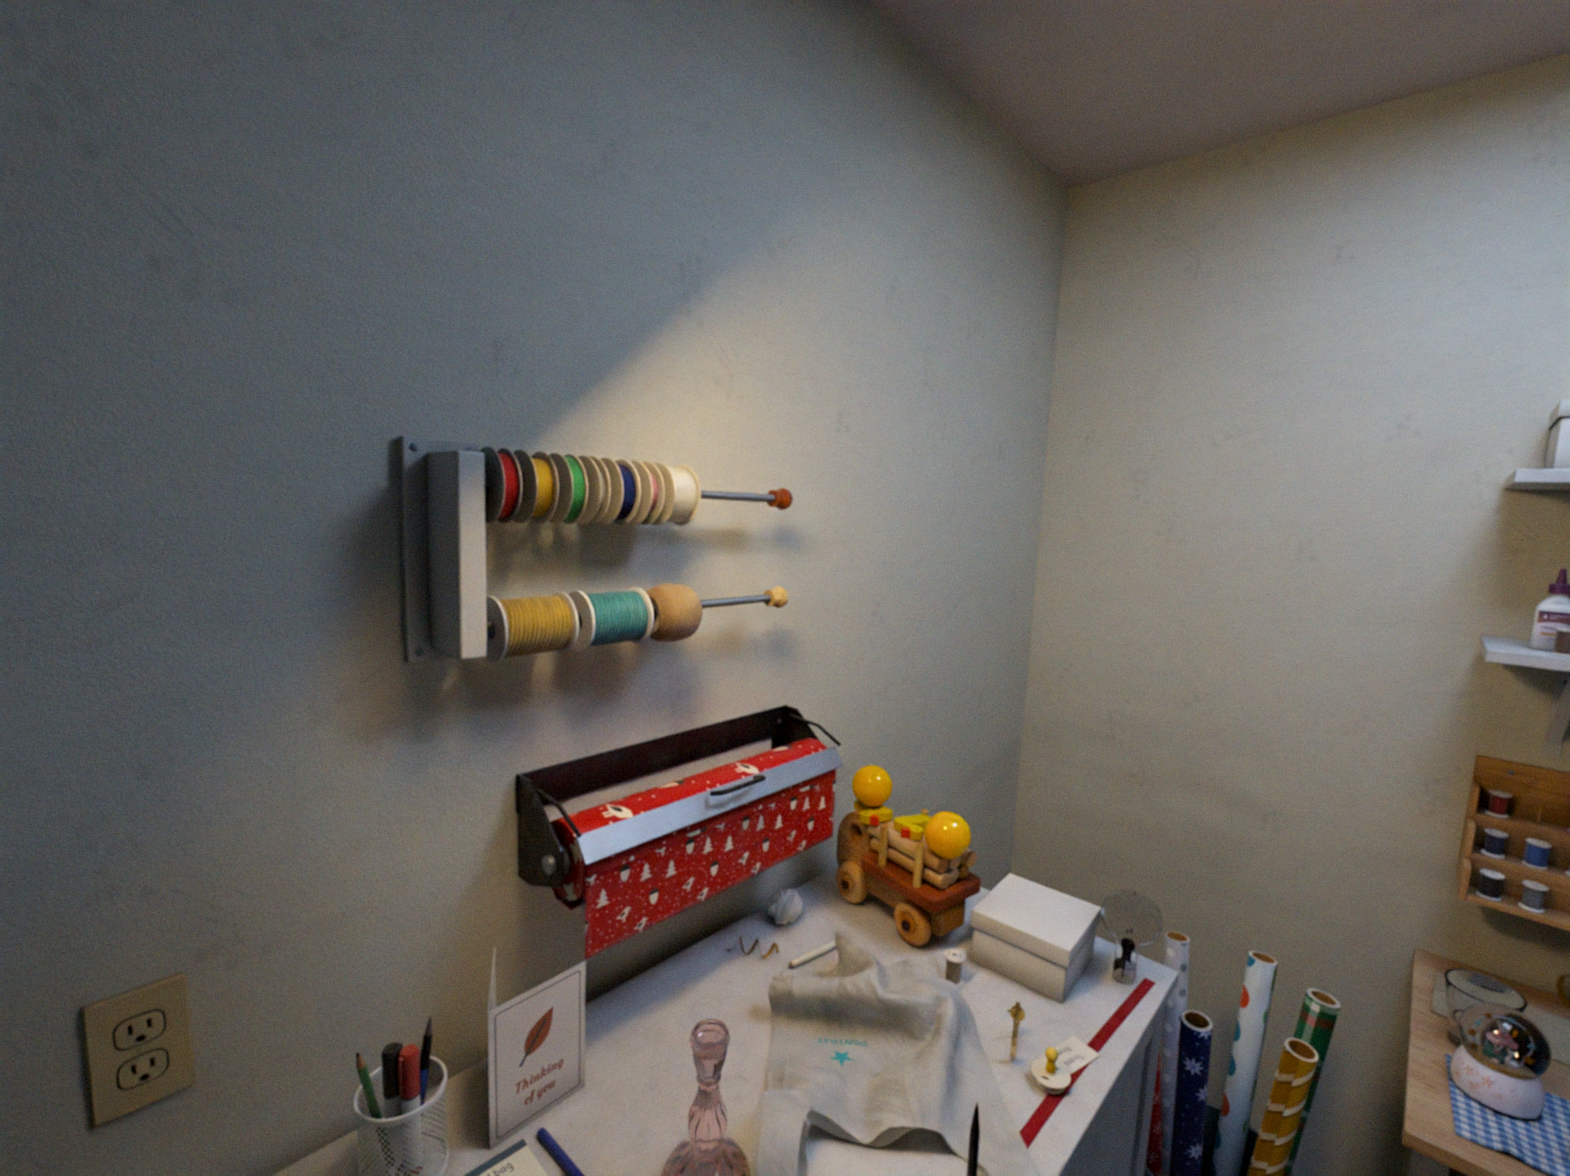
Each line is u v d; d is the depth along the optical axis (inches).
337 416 26.97
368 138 26.65
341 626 27.89
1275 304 60.17
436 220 28.72
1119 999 39.76
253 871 26.64
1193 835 67.19
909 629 58.73
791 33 41.65
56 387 21.44
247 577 25.48
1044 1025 37.49
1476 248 51.63
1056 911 42.43
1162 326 66.24
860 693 54.59
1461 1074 41.24
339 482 27.27
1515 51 48.07
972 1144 25.58
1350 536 57.72
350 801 28.85
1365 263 55.97
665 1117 30.91
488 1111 30.82
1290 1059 43.07
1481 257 51.48
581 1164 28.54
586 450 34.92
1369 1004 58.76
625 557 37.33
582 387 34.37
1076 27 47.77
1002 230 62.51
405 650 29.53
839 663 52.17
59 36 20.64
